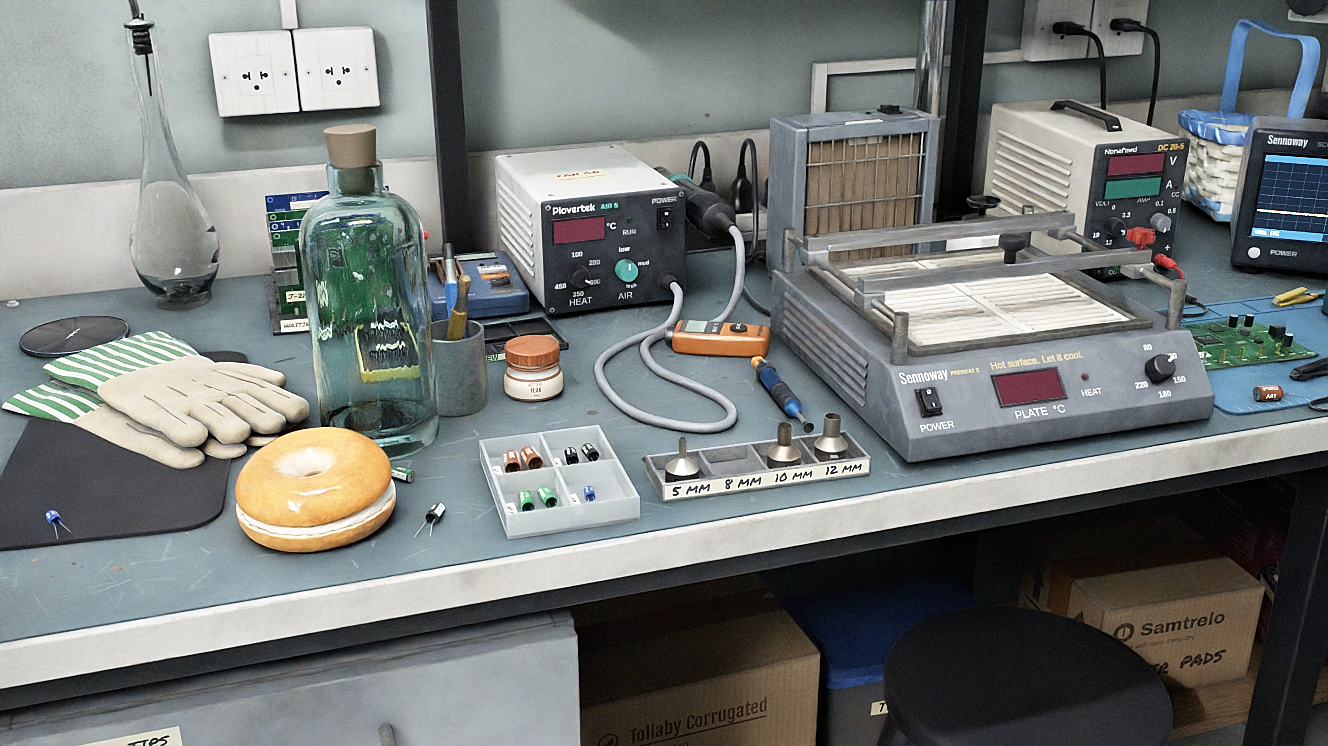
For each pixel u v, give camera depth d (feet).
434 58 4.521
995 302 3.754
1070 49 5.488
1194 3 5.710
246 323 4.302
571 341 4.142
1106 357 3.478
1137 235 3.636
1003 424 3.335
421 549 2.973
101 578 2.865
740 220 5.048
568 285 4.272
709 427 3.507
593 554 3.000
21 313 4.398
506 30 4.816
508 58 4.857
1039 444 3.452
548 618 3.231
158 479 3.268
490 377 3.880
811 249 3.794
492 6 4.766
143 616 2.729
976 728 3.951
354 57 4.587
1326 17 3.986
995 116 5.040
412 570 2.891
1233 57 5.468
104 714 2.903
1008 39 5.489
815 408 3.668
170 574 2.879
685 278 4.420
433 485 3.256
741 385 3.817
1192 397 3.485
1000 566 6.628
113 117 4.506
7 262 4.478
